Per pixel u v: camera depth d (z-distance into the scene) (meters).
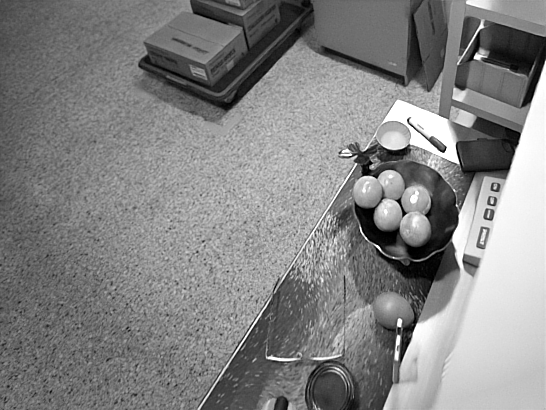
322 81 2.640
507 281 0.393
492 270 0.401
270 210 2.005
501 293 0.386
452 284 0.936
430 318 0.888
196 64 2.284
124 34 3.029
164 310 1.697
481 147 1.177
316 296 0.920
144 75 2.709
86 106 2.520
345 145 2.275
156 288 1.759
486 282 0.393
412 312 0.861
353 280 0.942
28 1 3.364
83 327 1.655
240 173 2.158
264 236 1.913
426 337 0.862
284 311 0.899
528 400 0.328
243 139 2.317
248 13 2.471
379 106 2.478
